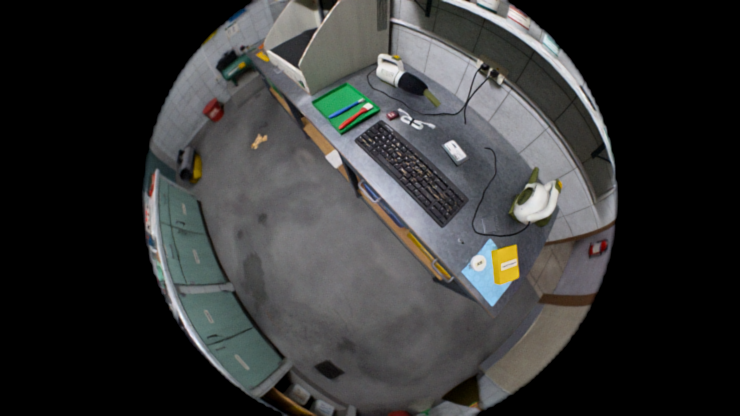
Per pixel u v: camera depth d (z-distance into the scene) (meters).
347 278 1.251
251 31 1.171
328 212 1.387
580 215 0.453
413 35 0.602
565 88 0.255
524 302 1.143
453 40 0.492
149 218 0.460
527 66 0.340
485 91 0.582
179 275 0.581
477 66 0.499
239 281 1.202
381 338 1.116
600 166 0.251
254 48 1.000
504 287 0.494
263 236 1.325
